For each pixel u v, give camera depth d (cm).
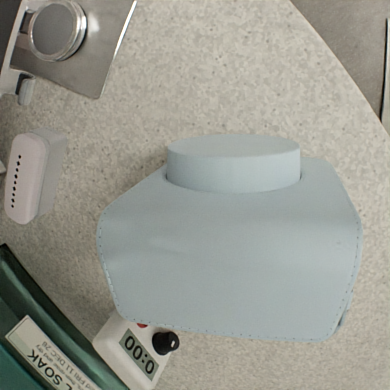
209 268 13.0
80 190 29.5
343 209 13.5
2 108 29.1
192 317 14.0
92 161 28.2
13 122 29.3
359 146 22.2
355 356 27.9
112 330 26.9
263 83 22.7
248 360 31.0
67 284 33.9
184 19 22.5
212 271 13.0
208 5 21.7
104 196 29.0
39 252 33.6
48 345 30.4
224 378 32.7
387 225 23.4
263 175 16.2
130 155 27.1
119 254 13.9
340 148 22.7
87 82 25.6
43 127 27.5
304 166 20.7
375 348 27.0
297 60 21.5
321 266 11.8
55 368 29.3
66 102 27.1
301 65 21.6
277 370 30.6
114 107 26.1
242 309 13.2
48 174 27.4
